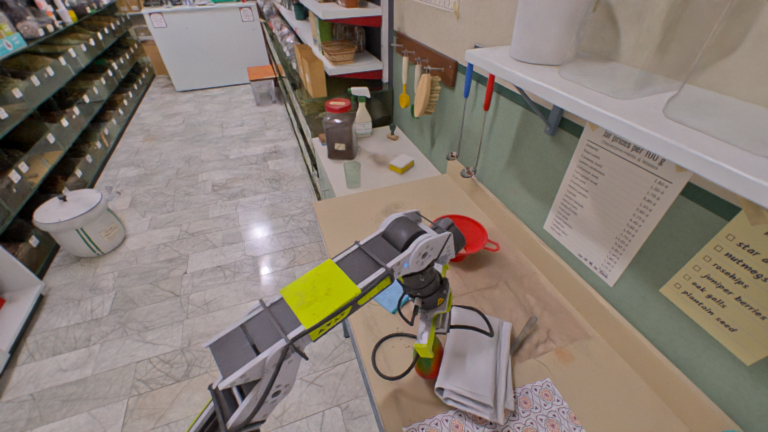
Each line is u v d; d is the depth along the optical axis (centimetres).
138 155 311.2
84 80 331.3
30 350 161.8
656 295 59.5
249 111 390.0
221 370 32.3
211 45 420.8
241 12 409.7
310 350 160.1
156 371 153.1
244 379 32.5
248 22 418.7
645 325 63.0
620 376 64.8
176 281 194.0
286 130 349.1
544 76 50.8
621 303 66.8
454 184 116.5
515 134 84.6
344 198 110.9
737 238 46.4
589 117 42.4
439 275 52.4
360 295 36.0
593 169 65.5
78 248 198.4
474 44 91.7
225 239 221.1
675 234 54.1
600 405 60.8
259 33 430.3
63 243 196.2
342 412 138.8
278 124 361.0
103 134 307.9
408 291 50.2
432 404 61.2
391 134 150.8
